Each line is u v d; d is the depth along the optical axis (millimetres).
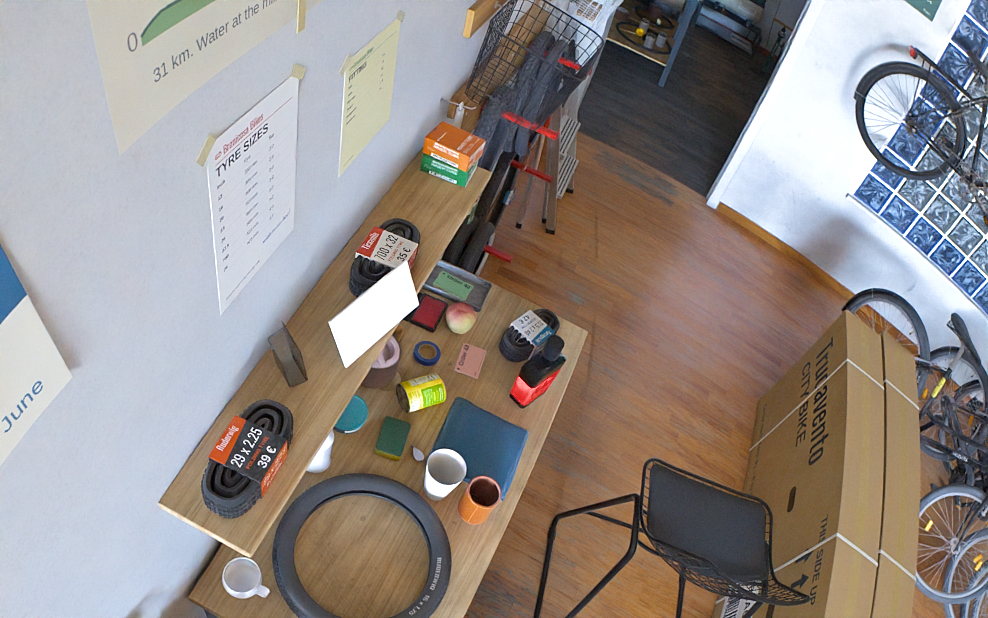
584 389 2691
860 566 1577
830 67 1965
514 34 1599
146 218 664
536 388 1587
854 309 2554
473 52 1397
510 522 2474
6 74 394
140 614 1309
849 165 2326
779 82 2249
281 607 1499
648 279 2939
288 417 1088
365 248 1219
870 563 1579
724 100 3720
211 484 1086
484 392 1696
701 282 2949
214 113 657
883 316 2858
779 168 2674
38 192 501
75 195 545
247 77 668
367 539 1554
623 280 2930
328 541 1553
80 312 652
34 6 371
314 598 1505
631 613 2332
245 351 1123
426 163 1369
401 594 1505
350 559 1537
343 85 892
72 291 621
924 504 2151
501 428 1650
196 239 781
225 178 754
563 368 1726
